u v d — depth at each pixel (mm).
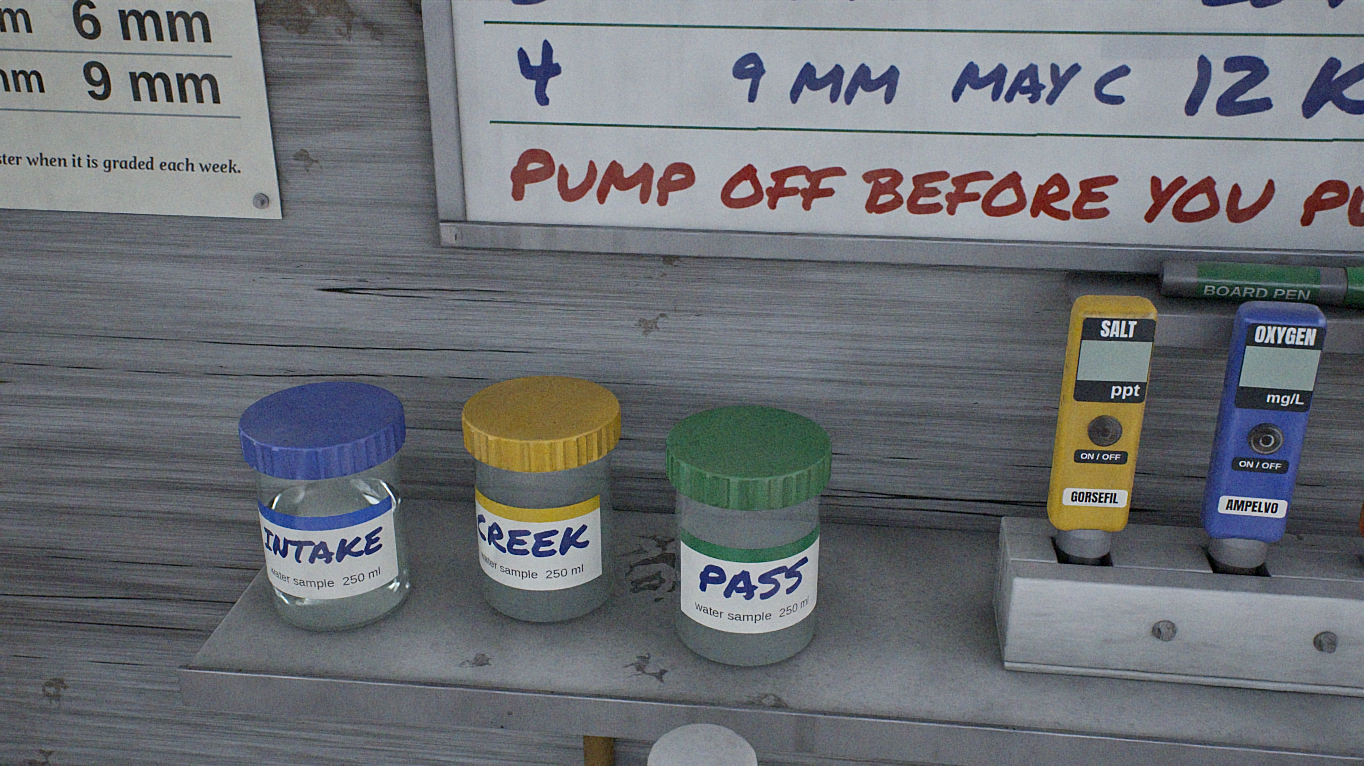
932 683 645
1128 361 603
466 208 725
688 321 745
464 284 752
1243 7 639
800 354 745
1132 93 661
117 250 769
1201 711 626
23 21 719
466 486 805
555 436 645
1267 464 615
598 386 698
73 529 851
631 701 626
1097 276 702
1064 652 645
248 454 650
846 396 752
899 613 698
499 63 691
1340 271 653
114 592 867
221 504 830
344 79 713
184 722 903
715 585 637
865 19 661
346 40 705
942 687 642
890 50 666
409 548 758
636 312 747
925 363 739
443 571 736
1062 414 623
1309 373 594
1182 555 651
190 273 770
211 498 829
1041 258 695
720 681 646
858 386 749
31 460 833
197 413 806
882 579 728
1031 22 653
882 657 664
